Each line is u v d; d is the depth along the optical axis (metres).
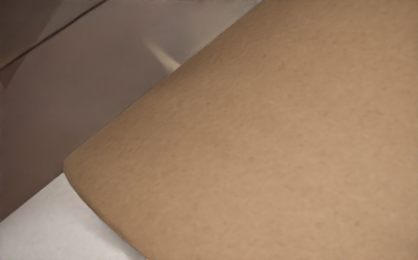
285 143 0.126
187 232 0.126
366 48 0.127
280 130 0.127
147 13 0.368
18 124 0.363
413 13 0.127
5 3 0.355
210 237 0.125
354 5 0.131
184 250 0.126
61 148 0.368
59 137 0.368
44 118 0.365
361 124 0.125
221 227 0.125
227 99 0.132
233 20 0.377
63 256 0.133
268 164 0.126
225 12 0.376
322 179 0.124
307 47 0.131
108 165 0.137
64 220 0.137
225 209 0.126
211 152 0.129
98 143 0.143
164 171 0.131
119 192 0.133
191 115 0.134
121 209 0.131
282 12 0.138
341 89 0.126
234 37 0.141
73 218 0.136
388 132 0.124
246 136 0.128
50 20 0.359
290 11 0.137
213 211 0.126
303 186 0.124
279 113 0.128
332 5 0.133
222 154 0.128
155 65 0.372
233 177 0.127
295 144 0.126
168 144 0.133
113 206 0.132
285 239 0.124
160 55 0.372
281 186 0.125
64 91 0.365
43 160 0.368
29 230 0.140
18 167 0.366
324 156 0.125
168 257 0.126
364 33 0.128
